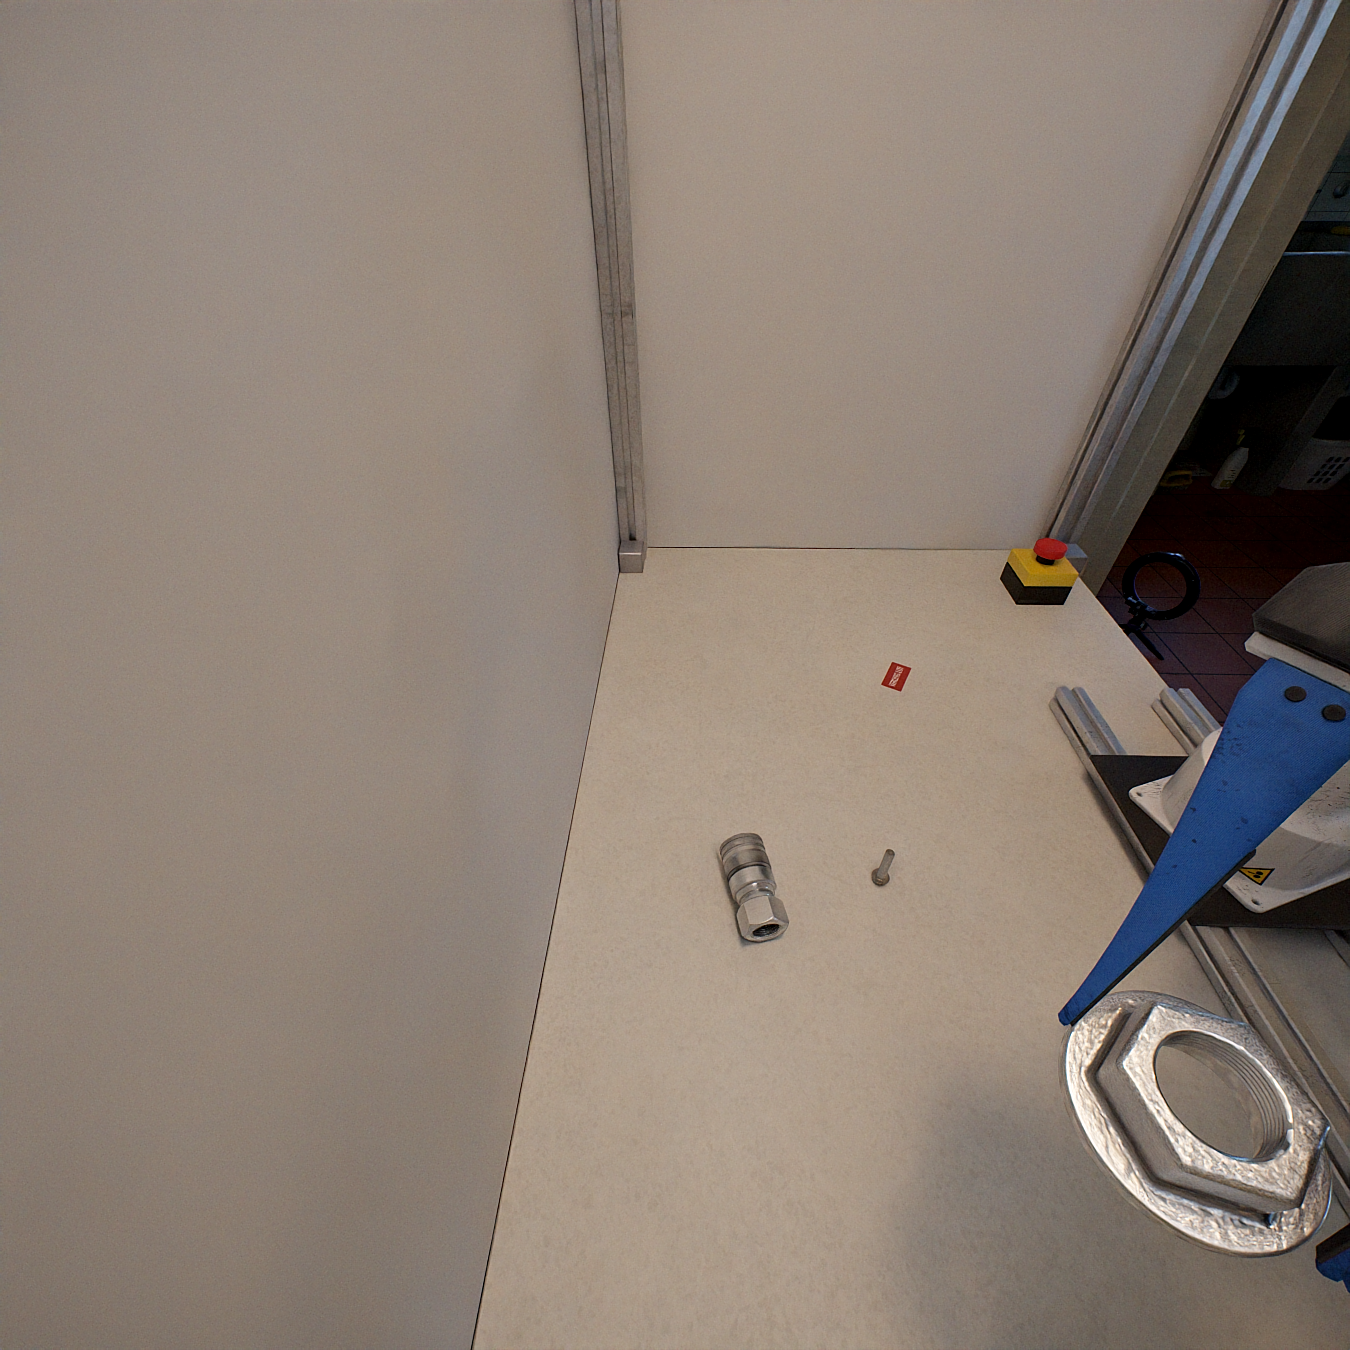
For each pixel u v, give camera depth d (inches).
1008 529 38.04
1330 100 43.12
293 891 7.48
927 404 33.21
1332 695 6.55
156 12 5.45
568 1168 16.20
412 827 10.61
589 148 25.34
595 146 25.29
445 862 12.03
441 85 11.35
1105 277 29.06
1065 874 22.30
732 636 32.78
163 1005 5.67
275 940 7.17
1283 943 20.36
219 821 6.30
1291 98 23.65
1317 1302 14.22
